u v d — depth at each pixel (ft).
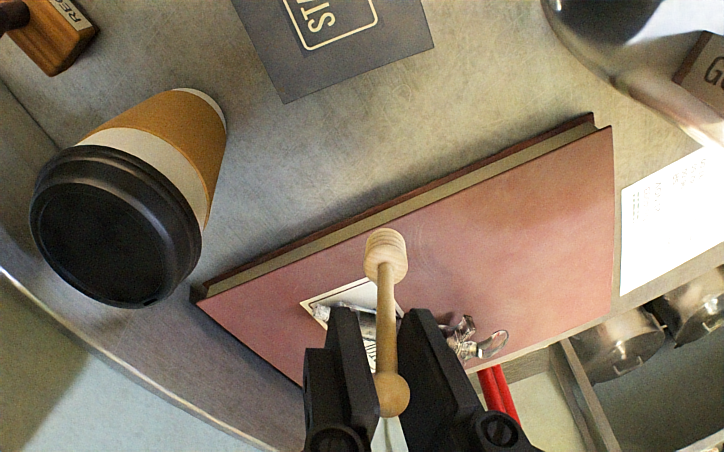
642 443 3.430
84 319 0.564
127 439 0.622
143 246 0.357
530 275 0.834
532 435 4.222
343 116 0.645
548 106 0.645
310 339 0.935
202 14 0.517
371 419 0.235
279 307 0.848
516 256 0.789
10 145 0.520
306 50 0.516
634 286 1.024
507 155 0.701
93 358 0.636
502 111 0.650
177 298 0.820
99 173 0.310
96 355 0.583
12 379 0.464
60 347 0.577
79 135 0.621
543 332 1.003
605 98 0.633
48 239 0.348
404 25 0.501
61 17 0.430
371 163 0.708
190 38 0.538
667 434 3.333
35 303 0.490
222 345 0.903
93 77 0.556
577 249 0.791
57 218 0.332
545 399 4.484
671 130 0.678
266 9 0.475
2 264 0.450
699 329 3.447
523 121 0.664
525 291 0.871
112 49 0.531
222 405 0.803
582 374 3.251
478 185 0.666
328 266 0.772
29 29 0.427
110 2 0.483
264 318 0.872
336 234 0.786
